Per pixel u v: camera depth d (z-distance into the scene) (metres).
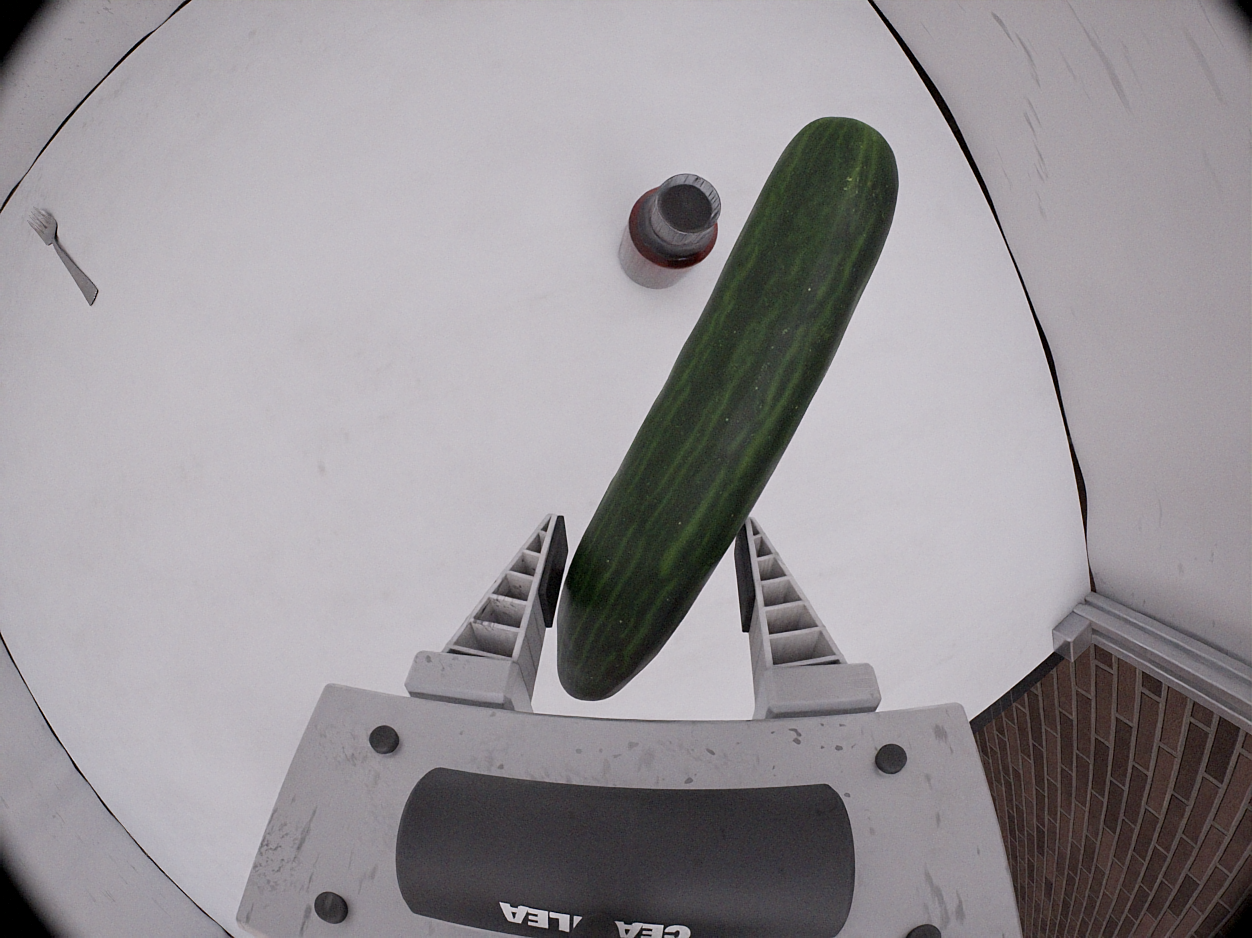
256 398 0.375
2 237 0.283
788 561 0.443
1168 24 0.135
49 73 0.198
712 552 0.142
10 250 0.291
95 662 0.380
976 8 0.284
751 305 0.129
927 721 0.091
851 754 0.088
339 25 0.329
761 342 0.128
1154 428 0.341
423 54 0.347
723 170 0.391
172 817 0.416
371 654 0.416
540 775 0.087
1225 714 0.256
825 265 0.121
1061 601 0.496
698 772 0.087
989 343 0.438
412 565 0.409
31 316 0.316
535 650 0.136
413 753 0.089
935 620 0.472
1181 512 0.338
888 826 0.074
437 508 0.405
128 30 0.254
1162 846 0.512
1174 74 0.159
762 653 0.123
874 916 0.061
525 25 0.353
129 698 0.391
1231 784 0.344
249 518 0.387
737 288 0.132
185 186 0.334
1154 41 0.157
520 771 0.087
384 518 0.401
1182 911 0.397
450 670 0.113
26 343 0.319
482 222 0.378
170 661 0.393
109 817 0.398
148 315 0.347
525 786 0.077
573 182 0.381
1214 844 0.355
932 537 0.458
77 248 0.318
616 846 0.065
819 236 0.120
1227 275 0.203
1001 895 0.058
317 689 0.415
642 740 0.093
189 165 0.331
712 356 0.134
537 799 0.073
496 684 0.110
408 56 0.346
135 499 0.368
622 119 0.377
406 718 0.095
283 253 0.360
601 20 0.359
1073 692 0.794
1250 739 0.316
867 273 0.126
